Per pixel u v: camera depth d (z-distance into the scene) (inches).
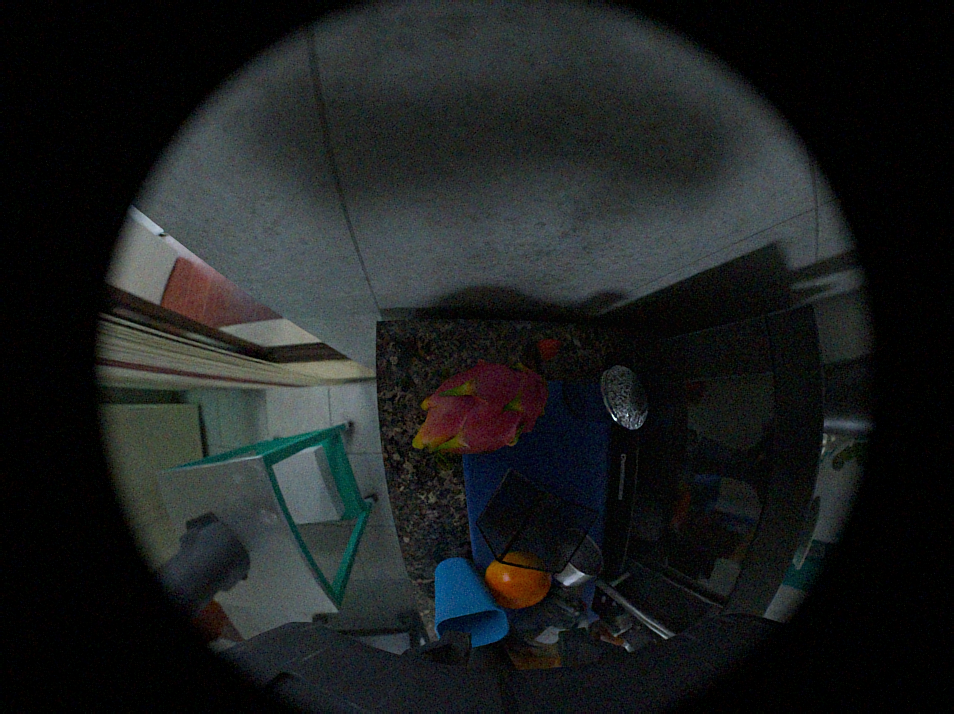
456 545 8.87
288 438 28.75
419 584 8.09
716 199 2.58
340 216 3.57
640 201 3.46
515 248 5.77
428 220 4.35
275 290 5.61
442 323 9.71
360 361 22.46
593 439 11.22
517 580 6.89
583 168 2.90
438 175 3.11
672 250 5.04
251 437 31.90
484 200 3.89
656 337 13.69
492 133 2.30
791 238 2.26
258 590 8.61
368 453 39.67
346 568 16.82
